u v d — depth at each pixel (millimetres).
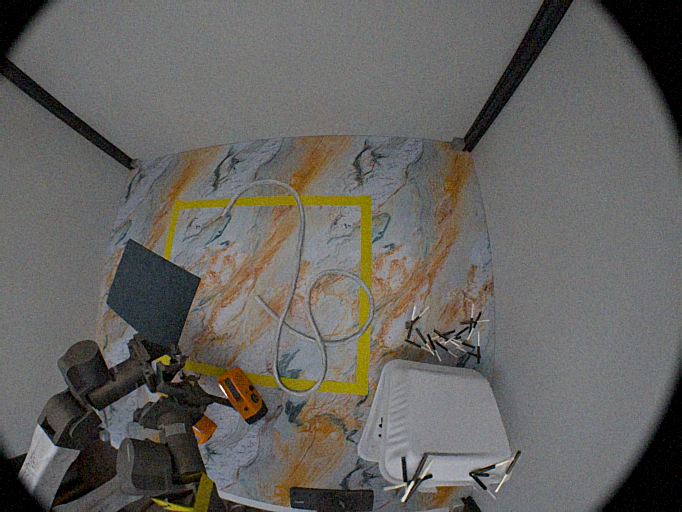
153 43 255
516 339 339
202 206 552
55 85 245
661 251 86
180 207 560
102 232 542
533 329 297
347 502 345
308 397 425
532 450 216
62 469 119
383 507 340
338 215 509
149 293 508
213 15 233
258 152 573
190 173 584
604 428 112
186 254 525
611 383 126
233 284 495
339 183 527
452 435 228
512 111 322
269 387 437
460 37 250
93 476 1061
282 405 425
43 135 289
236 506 900
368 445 366
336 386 426
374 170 527
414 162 524
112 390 240
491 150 423
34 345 290
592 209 184
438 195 498
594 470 97
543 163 270
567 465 140
